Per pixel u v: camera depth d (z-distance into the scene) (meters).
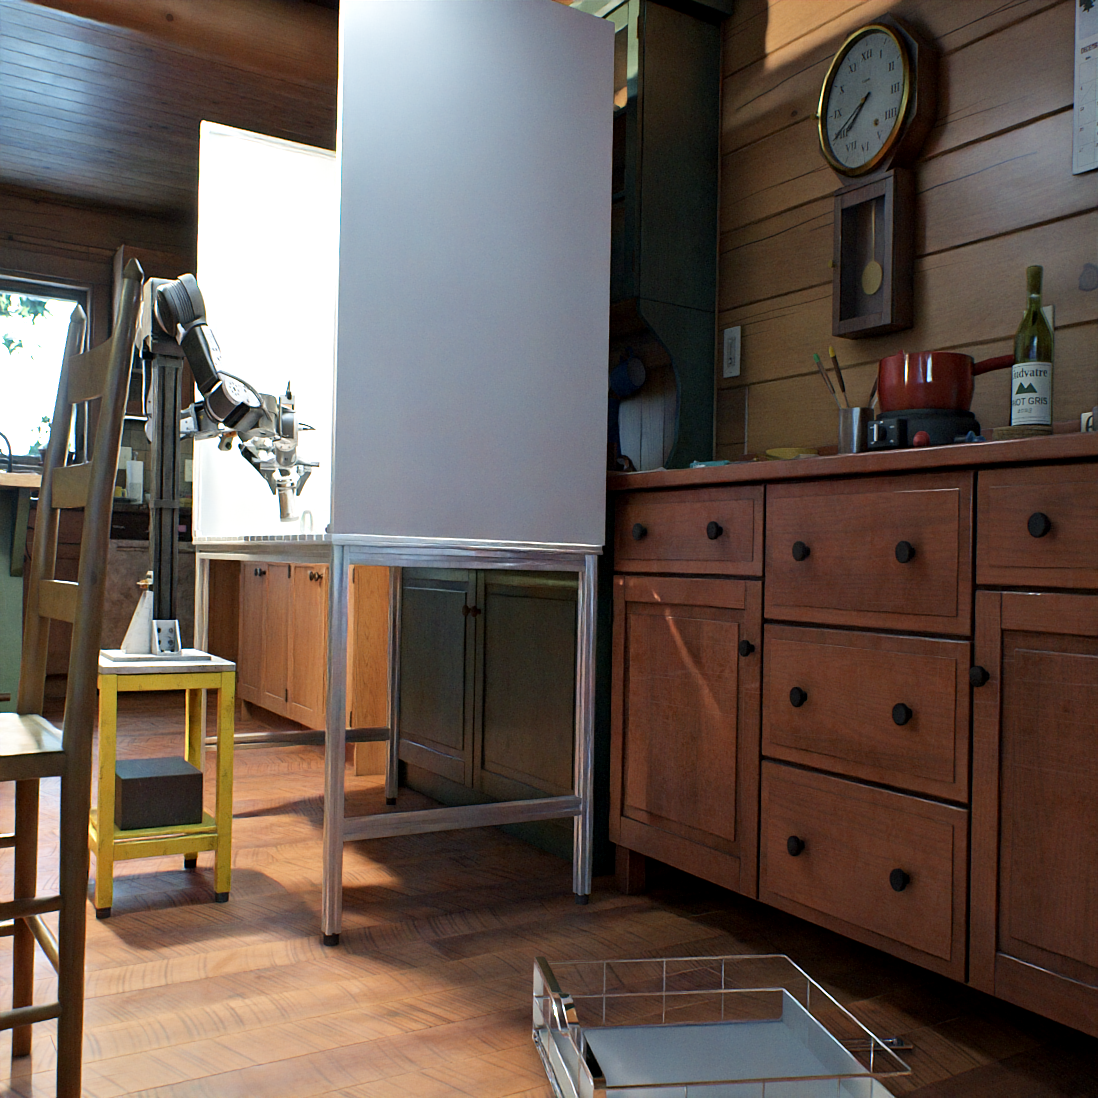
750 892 2.425
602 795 3.036
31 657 1.850
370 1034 1.976
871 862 2.131
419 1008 2.098
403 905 2.721
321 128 5.584
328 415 3.749
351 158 2.419
